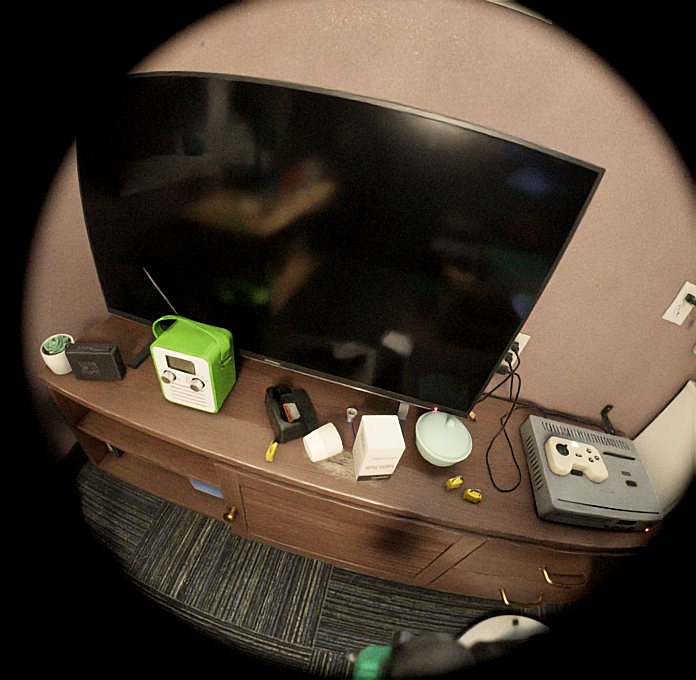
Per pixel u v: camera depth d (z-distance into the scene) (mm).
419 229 495
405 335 614
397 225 498
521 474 683
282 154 465
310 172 474
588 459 647
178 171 504
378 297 577
